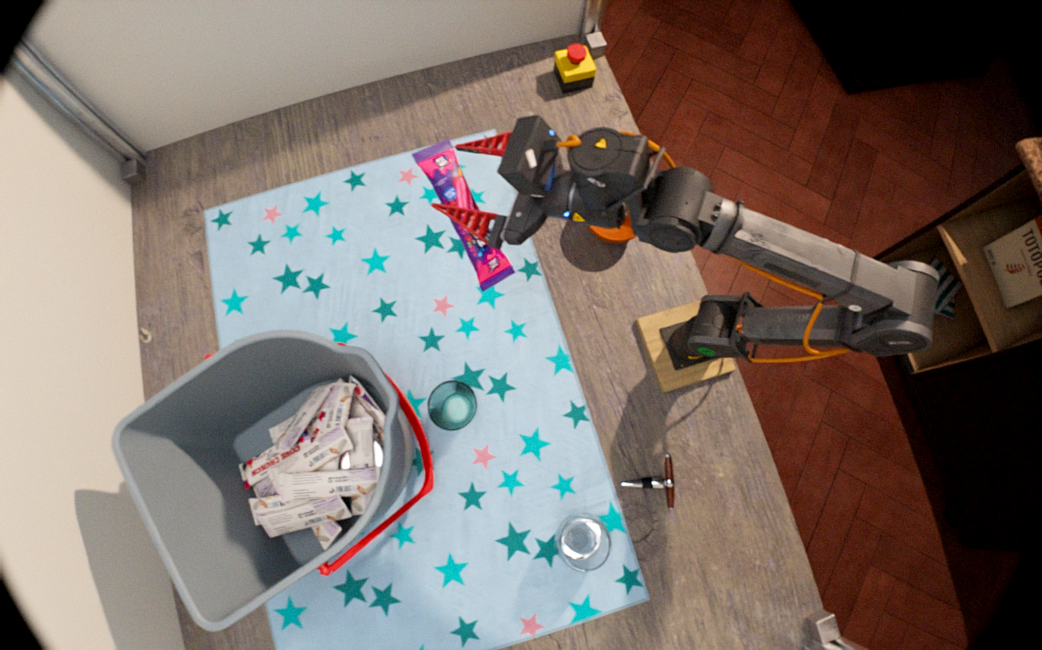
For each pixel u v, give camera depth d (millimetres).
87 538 633
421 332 897
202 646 756
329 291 918
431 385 872
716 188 1939
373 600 781
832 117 2038
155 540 558
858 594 1546
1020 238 1174
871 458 1666
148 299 915
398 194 970
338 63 965
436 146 637
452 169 634
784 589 783
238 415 782
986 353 1286
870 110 2054
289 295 916
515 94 1032
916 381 1577
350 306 910
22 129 670
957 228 1334
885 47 1808
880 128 2029
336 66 971
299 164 989
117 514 711
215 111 972
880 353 529
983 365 1293
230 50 850
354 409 836
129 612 662
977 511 1384
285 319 903
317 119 1018
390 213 959
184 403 648
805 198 1931
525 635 768
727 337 729
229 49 847
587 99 1029
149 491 592
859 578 1560
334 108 1025
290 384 810
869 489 1638
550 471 835
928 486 1636
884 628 1511
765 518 814
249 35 835
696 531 810
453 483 830
